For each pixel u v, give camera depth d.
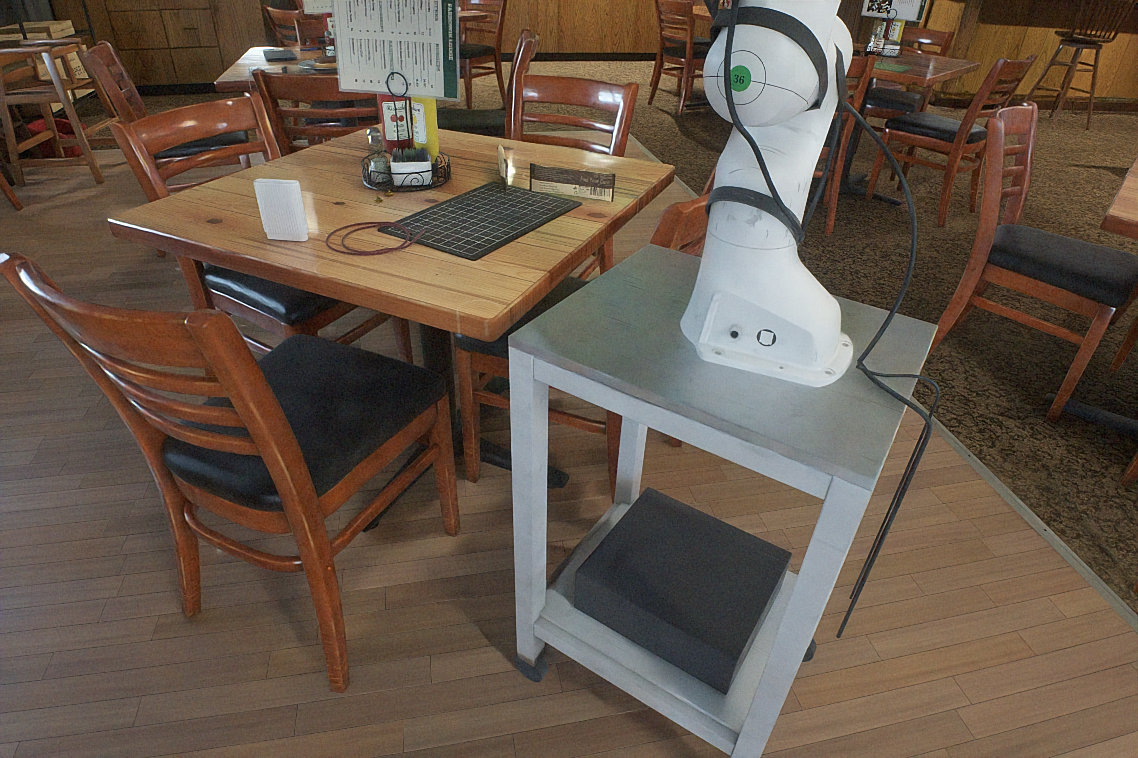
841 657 1.358
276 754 1.163
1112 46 6.092
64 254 2.905
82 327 0.829
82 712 1.206
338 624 1.207
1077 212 3.766
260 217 1.285
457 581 1.498
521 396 0.899
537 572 1.109
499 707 1.254
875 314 0.936
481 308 0.997
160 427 1.023
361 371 1.341
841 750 1.196
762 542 1.197
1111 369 2.300
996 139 1.852
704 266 0.823
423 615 1.420
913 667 1.339
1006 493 1.770
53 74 3.408
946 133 3.301
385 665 1.319
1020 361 2.352
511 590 1.481
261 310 1.637
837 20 0.695
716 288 0.796
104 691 1.244
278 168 1.547
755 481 1.798
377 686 1.281
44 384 2.077
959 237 3.348
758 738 0.954
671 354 0.831
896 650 1.372
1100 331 1.852
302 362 1.362
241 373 0.839
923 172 4.298
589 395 0.827
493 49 5.159
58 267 2.793
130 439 1.868
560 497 1.729
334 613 1.188
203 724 1.202
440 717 1.234
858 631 1.410
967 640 1.393
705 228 1.251
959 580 1.528
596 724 1.231
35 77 3.701
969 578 1.533
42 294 0.831
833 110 0.729
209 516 1.635
